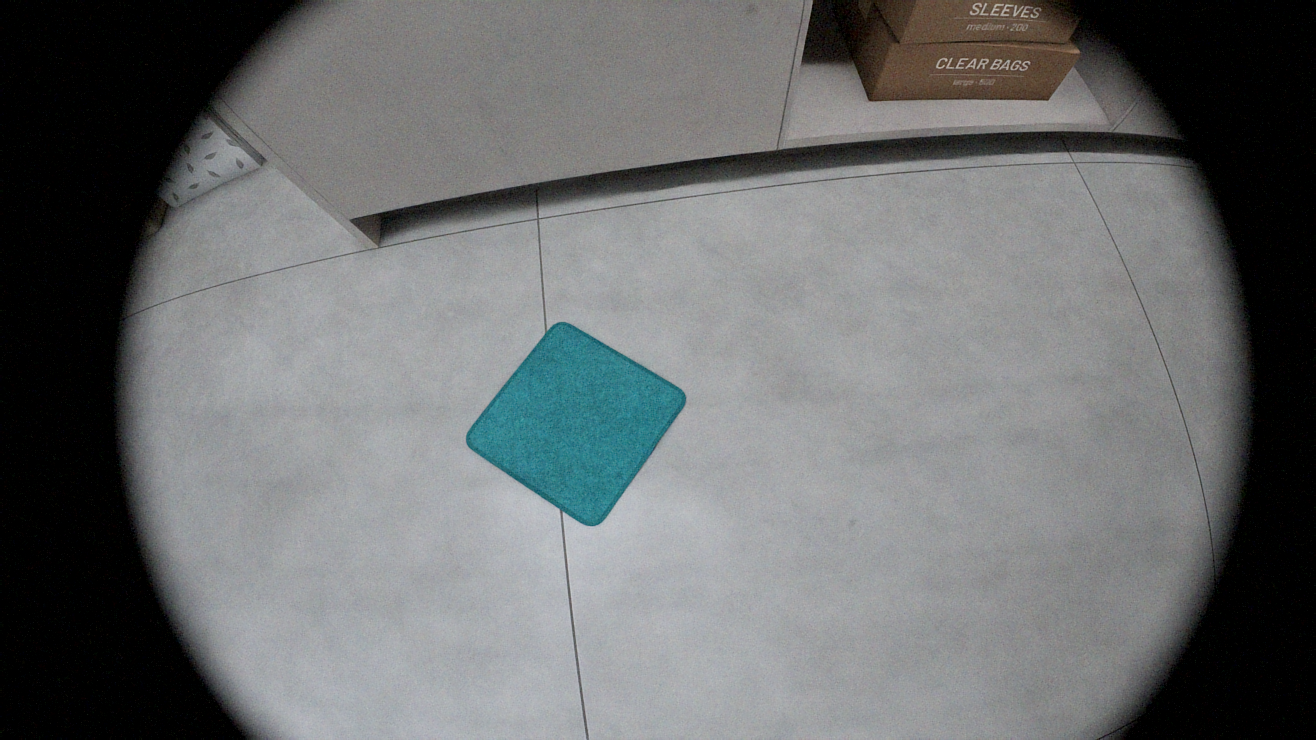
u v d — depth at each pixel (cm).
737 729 54.7
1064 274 69.3
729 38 48.6
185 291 74.3
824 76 68.5
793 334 67.9
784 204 73.7
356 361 69.1
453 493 63.5
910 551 59.6
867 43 63.1
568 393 66.5
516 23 43.3
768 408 65.2
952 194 73.5
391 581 60.5
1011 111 66.2
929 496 61.3
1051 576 57.9
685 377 66.7
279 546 62.0
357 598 60.0
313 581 60.7
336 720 55.6
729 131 62.3
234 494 64.2
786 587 59.0
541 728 55.3
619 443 64.4
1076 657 54.9
